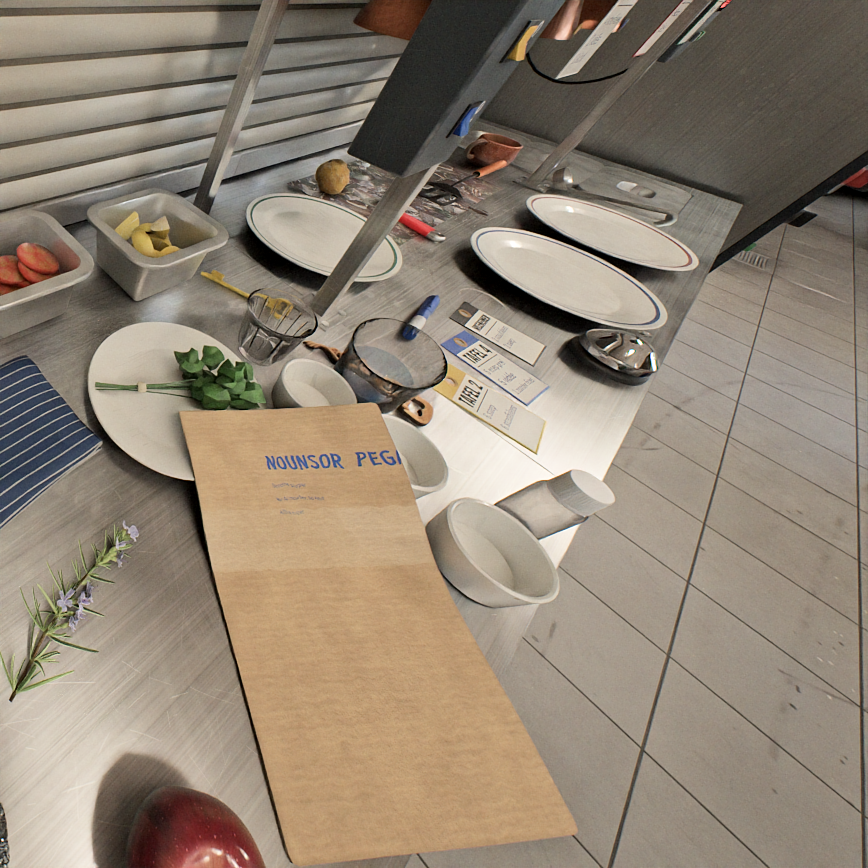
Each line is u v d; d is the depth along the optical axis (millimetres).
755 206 1125
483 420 527
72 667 323
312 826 274
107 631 341
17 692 308
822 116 1019
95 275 670
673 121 1191
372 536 402
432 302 663
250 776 290
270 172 1009
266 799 283
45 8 511
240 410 469
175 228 686
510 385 573
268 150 970
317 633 349
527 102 1412
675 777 935
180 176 848
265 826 274
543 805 292
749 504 1441
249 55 613
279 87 853
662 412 1710
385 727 311
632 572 1245
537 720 985
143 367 533
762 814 905
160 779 285
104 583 365
